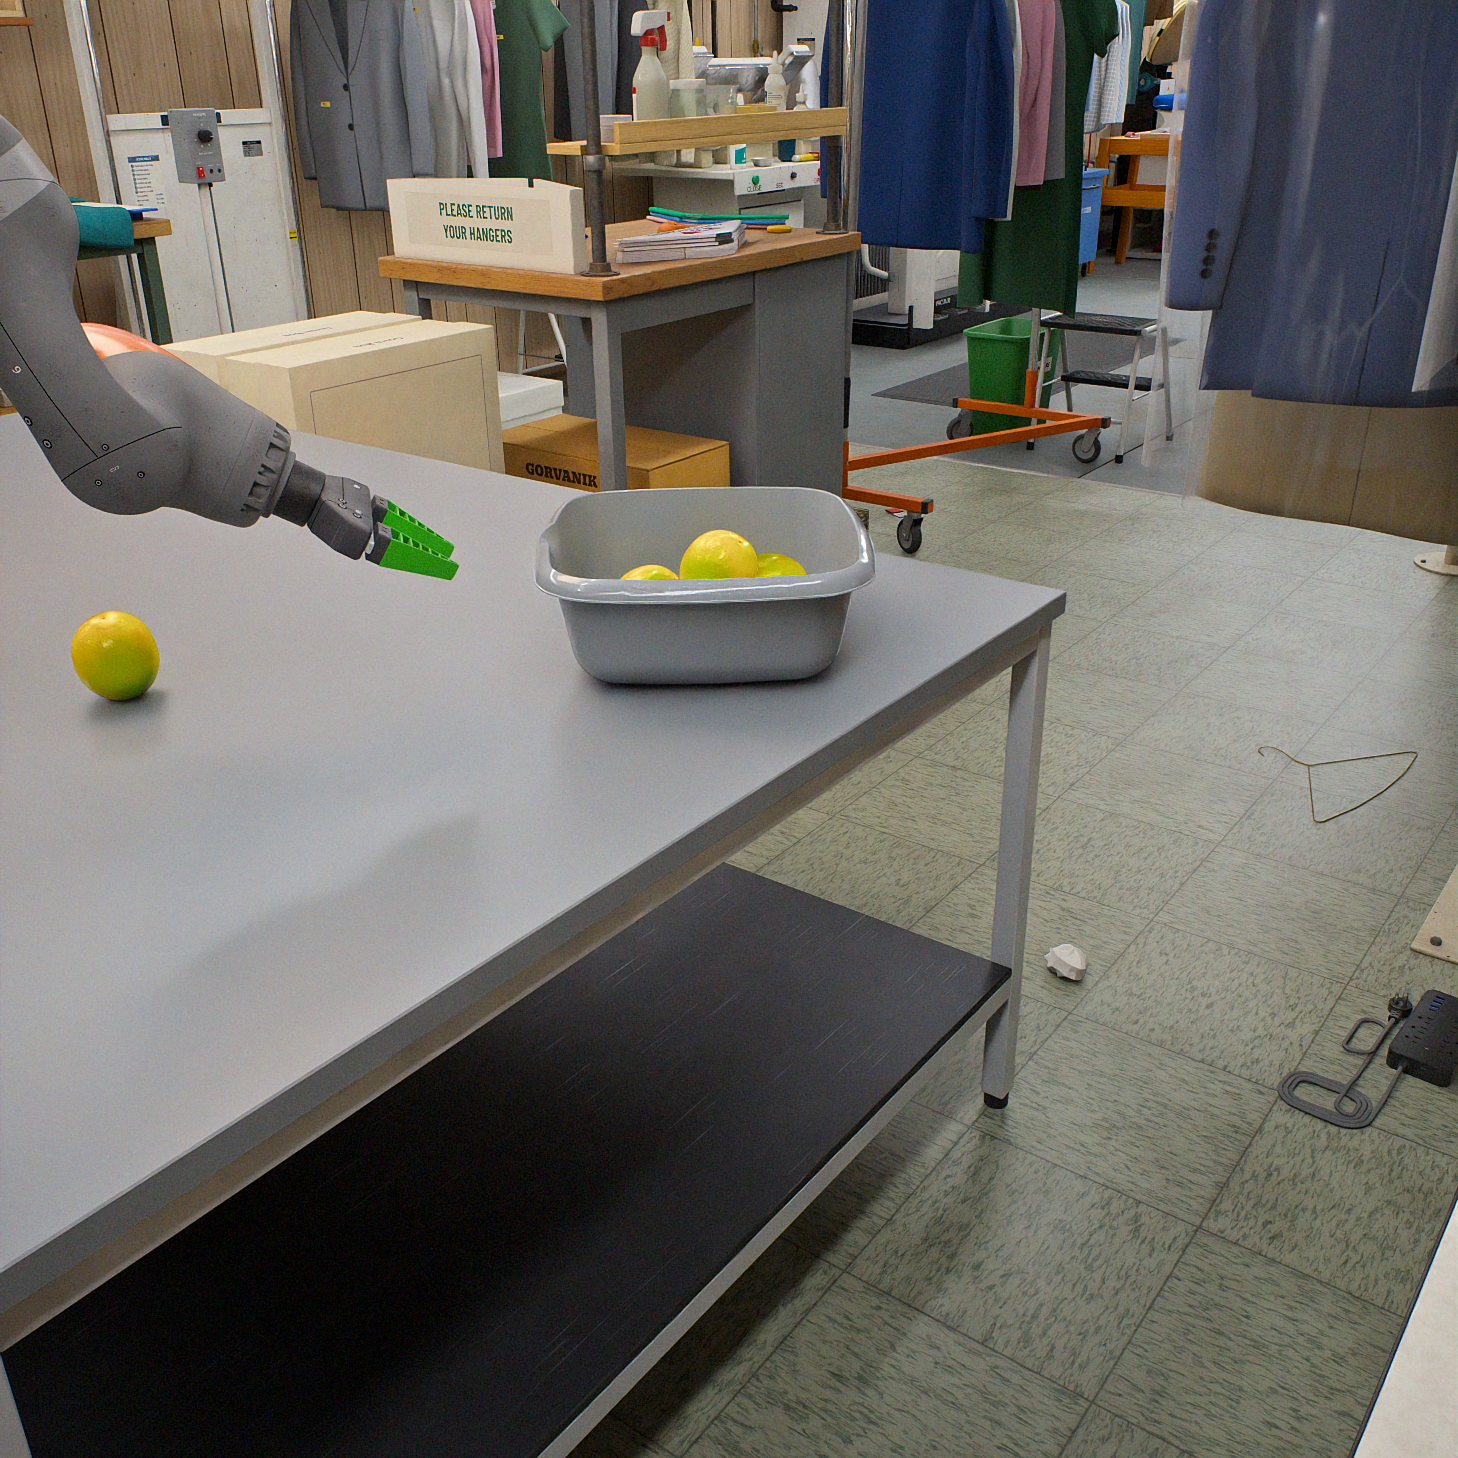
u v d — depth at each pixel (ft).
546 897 3.475
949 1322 5.267
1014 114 12.691
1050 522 14.129
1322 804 8.819
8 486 6.898
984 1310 5.315
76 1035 3.006
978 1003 5.778
